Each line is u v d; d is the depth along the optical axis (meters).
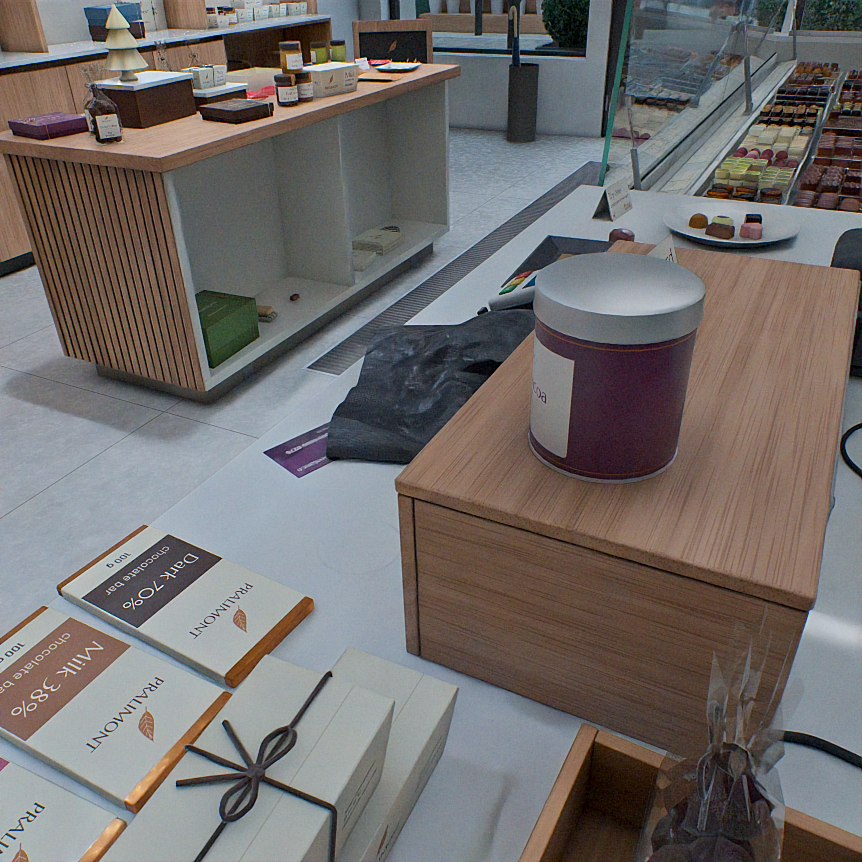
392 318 3.081
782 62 3.334
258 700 0.330
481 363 0.744
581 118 5.748
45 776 0.415
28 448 2.335
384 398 0.738
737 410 0.461
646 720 0.413
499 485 0.403
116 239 2.270
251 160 2.801
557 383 0.389
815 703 0.443
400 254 3.340
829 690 0.450
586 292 0.372
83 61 3.692
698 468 0.412
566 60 5.601
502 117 6.011
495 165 5.135
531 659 0.431
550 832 0.325
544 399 0.403
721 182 1.807
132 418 2.470
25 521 2.036
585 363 0.373
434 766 0.409
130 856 0.275
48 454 2.304
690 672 0.383
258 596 0.512
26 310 3.235
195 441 2.347
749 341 0.539
